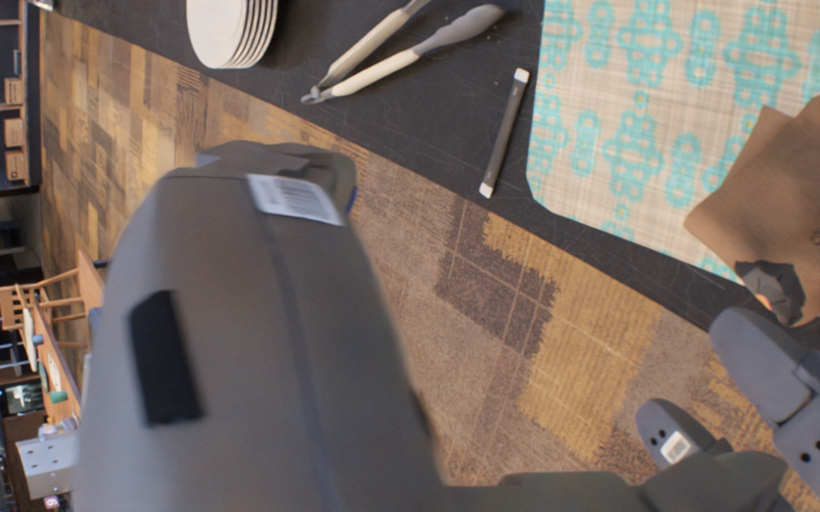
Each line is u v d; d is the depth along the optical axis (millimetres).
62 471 2411
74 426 3333
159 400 59
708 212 318
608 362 1385
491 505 78
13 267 8078
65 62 5603
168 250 75
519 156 491
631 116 394
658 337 1258
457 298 1818
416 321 1993
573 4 415
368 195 2113
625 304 1327
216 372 62
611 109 407
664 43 360
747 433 1077
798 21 277
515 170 497
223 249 76
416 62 576
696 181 359
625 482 85
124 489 55
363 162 2108
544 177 471
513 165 498
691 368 1190
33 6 6366
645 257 403
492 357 1724
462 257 1777
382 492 56
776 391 168
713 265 356
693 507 79
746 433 1079
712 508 79
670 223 381
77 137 5508
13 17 6511
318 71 715
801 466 160
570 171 448
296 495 53
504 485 90
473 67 516
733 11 312
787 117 296
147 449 57
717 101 336
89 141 5153
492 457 1764
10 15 6485
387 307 79
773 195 290
